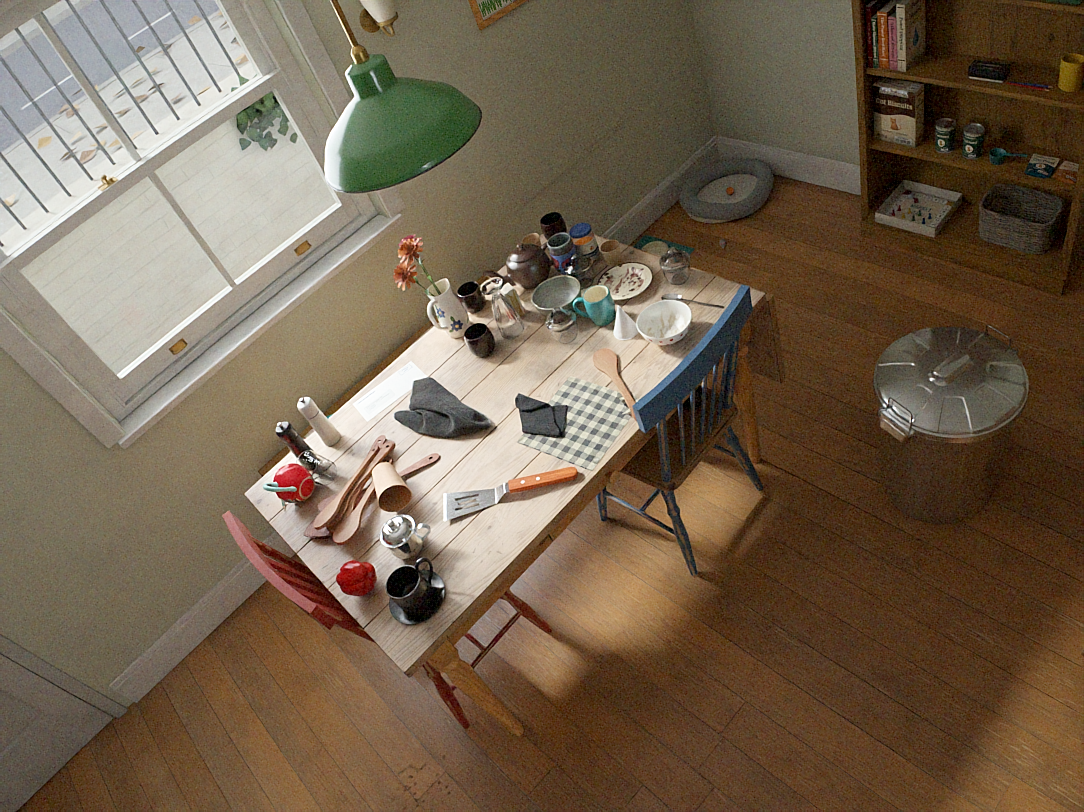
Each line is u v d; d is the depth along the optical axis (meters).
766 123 3.477
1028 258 2.643
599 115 3.177
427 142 1.438
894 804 1.753
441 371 2.217
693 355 1.776
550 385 2.039
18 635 2.271
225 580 2.759
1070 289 2.628
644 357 2.001
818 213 3.351
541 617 2.340
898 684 1.945
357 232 2.676
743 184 3.584
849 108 3.084
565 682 2.252
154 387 2.387
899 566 2.166
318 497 2.023
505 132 2.877
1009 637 1.924
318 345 2.677
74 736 2.547
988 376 1.903
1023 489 2.191
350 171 1.467
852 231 3.203
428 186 2.736
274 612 2.768
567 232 2.500
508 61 2.755
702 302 2.076
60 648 2.393
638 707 2.133
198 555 2.652
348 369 2.806
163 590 2.601
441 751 2.217
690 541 2.447
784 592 2.229
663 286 2.170
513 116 2.872
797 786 1.858
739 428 2.690
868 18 2.486
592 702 2.184
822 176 3.435
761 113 3.455
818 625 2.128
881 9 2.458
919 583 2.111
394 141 1.428
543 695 2.244
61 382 2.087
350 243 2.638
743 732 1.995
